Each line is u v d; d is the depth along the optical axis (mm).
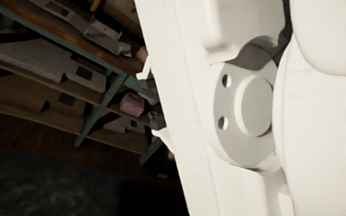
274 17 98
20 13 1057
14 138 1468
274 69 115
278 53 2260
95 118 1587
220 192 125
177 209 1942
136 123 2195
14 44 1367
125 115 1640
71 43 1182
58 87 1381
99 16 4780
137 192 1790
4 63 1254
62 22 1218
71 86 1476
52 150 1569
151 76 170
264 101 105
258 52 105
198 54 103
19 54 1322
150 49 132
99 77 1730
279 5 100
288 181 52
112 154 1927
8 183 1267
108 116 1984
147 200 1796
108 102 1527
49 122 1543
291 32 2136
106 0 1647
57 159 1537
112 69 1384
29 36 1530
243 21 83
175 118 134
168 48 117
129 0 1684
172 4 104
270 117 109
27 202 1247
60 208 1314
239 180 104
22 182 1300
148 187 1912
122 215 1540
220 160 115
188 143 131
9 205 1205
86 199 1454
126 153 2053
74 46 1242
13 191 1251
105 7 1663
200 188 136
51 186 1373
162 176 2057
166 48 118
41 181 1359
